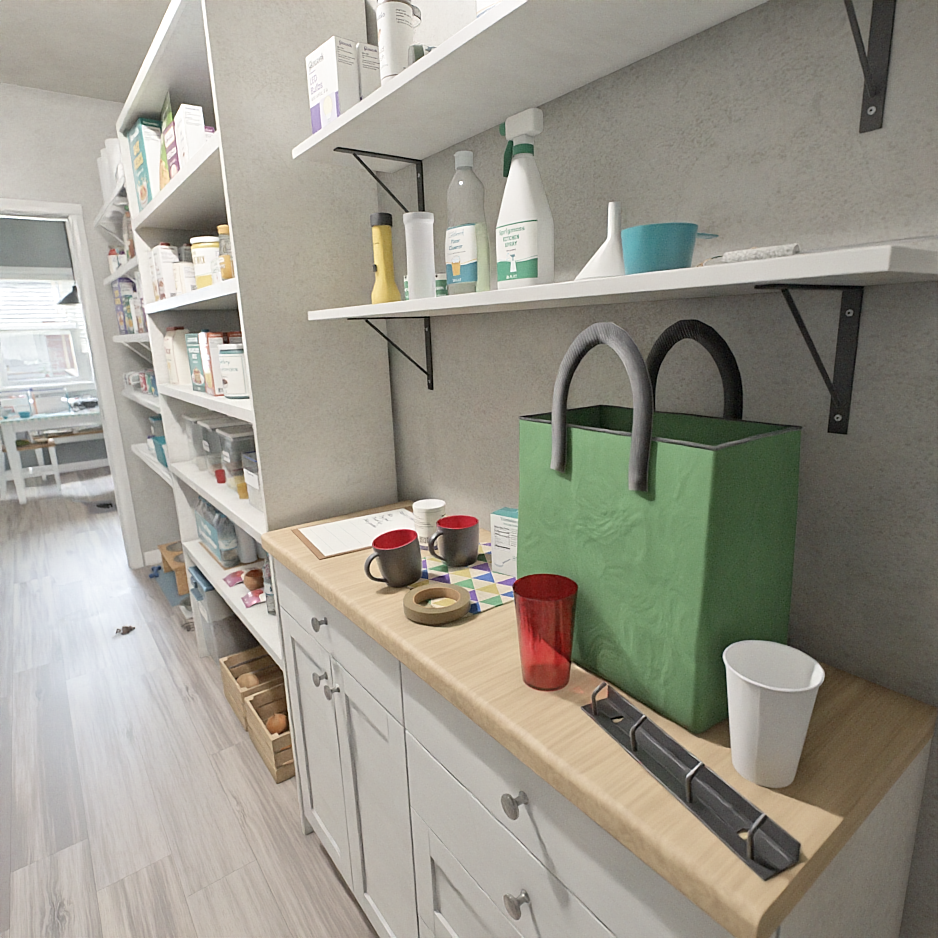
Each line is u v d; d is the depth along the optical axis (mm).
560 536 793
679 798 575
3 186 3006
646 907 592
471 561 1154
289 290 1386
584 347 712
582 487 746
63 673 2522
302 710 1474
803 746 642
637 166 896
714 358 753
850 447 726
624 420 890
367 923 1408
